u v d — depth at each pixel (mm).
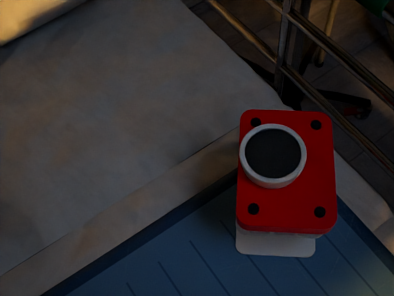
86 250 589
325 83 1505
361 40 1591
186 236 584
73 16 830
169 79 727
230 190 612
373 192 602
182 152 661
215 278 552
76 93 730
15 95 741
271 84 1523
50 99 729
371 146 622
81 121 701
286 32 649
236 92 701
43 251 605
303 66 1403
